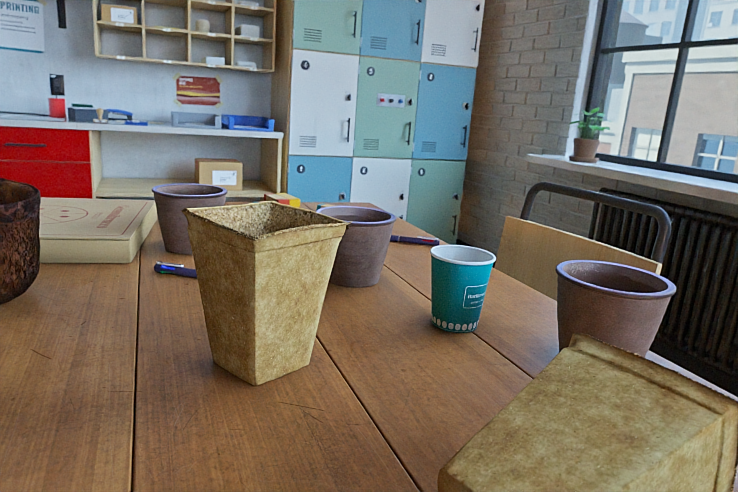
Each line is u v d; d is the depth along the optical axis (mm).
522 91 3247
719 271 1992
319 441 438
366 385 529
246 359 507
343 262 784
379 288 806
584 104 2873
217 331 528
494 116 3506
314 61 3083
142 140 3319
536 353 627
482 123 3629
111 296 701
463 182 3867
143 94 3284
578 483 282
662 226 1020
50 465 388
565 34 2896
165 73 3297
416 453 432
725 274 2120
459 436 458
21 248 630
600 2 2746
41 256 802
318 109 3162
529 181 3198
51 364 524
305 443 434
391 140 3375
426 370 568
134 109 3288
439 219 3646
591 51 2803
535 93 3126
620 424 313
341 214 860
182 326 629
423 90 3365
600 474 285
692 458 302
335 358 579
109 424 439
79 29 3082
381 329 661
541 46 3068
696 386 329
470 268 638
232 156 3534
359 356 588
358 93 3223
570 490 279
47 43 3046
